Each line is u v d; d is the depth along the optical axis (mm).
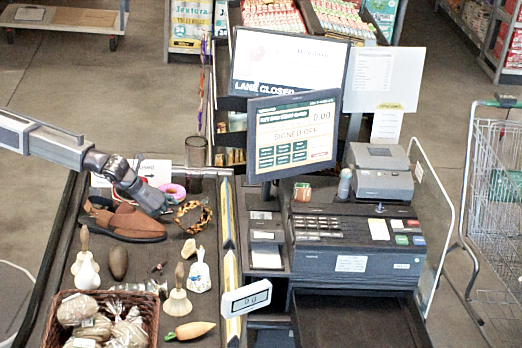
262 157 2351
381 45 2815
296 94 2331
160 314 2020
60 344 1876
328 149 2480
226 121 2884
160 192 2323
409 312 2360
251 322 2302
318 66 2444
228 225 2345
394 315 2367
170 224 2399
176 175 2672
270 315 2331
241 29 2427
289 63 2448
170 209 2454
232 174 2682
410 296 2366
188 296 2098
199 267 2093
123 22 5723
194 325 1936
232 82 2481
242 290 1642
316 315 2327
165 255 2243
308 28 2626
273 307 2366
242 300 1635
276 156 2378
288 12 2825
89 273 2005
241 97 2499
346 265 2271
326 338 2240
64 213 2356
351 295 2401
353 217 2346
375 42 2456
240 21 2935
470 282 3215
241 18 2966
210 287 2129
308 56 2437
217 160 2884
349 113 2723
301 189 2377
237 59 2456
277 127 2337
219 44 3174
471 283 3215
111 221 2278
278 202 2570
